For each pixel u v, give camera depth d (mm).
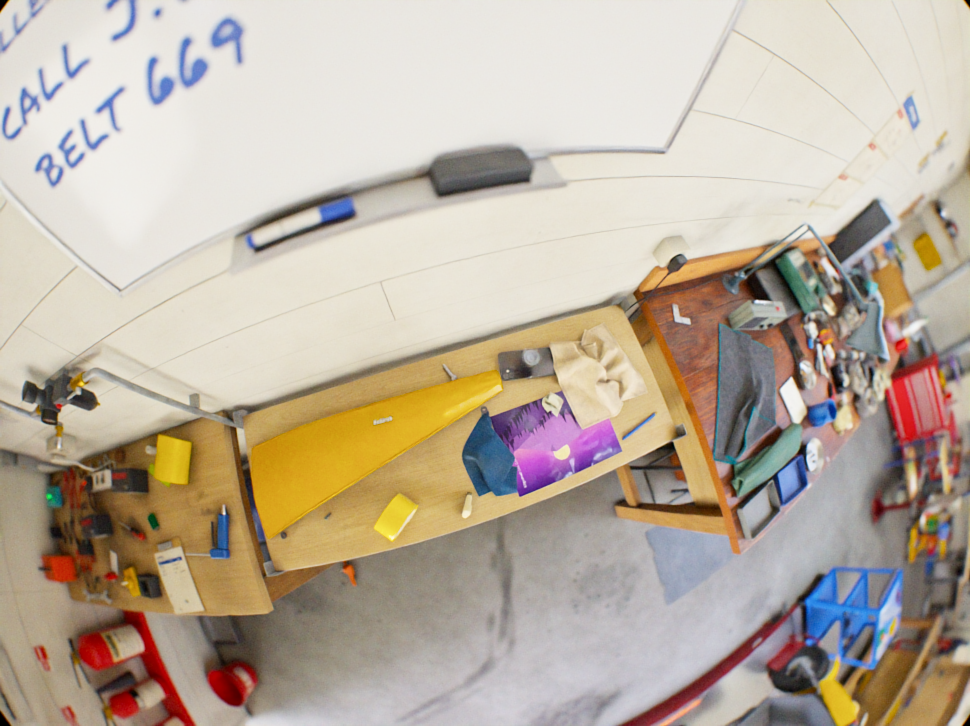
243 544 615
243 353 545
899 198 837
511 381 853
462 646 1275
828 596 1203
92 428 473
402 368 843
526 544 1481
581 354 877
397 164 318
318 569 941
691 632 1310
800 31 165
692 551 1483
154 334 372
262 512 666
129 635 505
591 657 1271
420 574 1395
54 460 372
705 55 235
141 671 484
